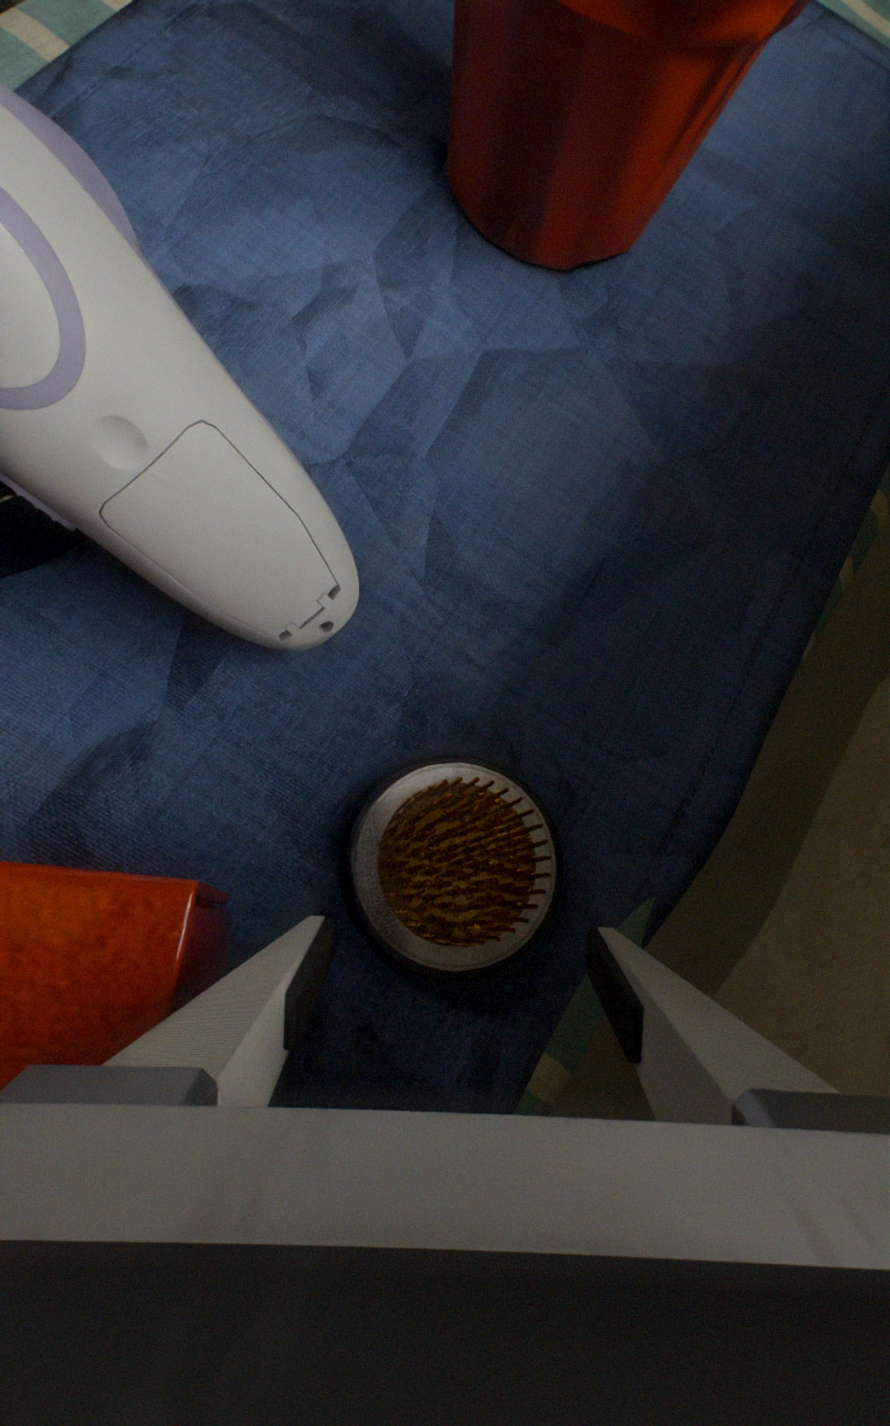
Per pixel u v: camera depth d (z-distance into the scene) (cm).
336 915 19.6
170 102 25.5
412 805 19.1
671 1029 9.2
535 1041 20.0
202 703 20.3
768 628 25.2
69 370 12.5
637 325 27.5
